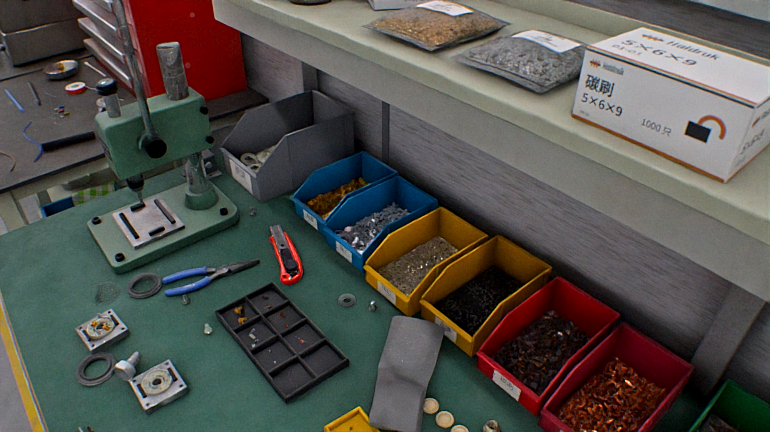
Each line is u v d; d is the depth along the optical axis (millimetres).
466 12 586
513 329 766
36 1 1594
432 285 804
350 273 907
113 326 790
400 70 552
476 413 691
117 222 976
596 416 657
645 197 475
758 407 608
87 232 997
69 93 1467
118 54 1276
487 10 688
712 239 439
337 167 1056
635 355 713
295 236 987
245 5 756
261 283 888
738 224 342
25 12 1588
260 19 897
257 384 728
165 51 845
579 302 769
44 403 696
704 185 357
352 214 974
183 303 846
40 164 1163
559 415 657
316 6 703
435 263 893
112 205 1068
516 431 669
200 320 822
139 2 1179
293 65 1216
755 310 601
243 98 1424
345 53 747
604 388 687
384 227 887
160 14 1222
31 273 904
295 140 1054
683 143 371
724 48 519
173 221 970
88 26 1450
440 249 922
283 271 893
